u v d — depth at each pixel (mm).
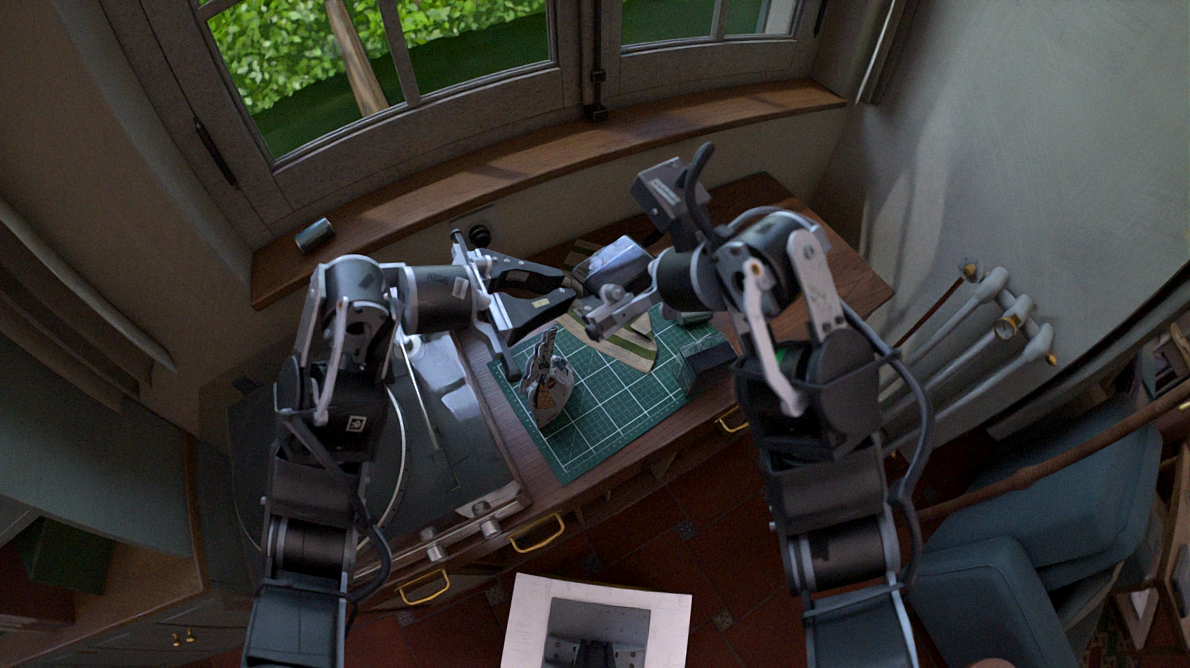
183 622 505
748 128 824
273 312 568
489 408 630
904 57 711
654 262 332
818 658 188
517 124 671
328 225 539
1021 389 775
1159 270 336
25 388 204
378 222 573
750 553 1207
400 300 323
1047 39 373
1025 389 762
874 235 1075
